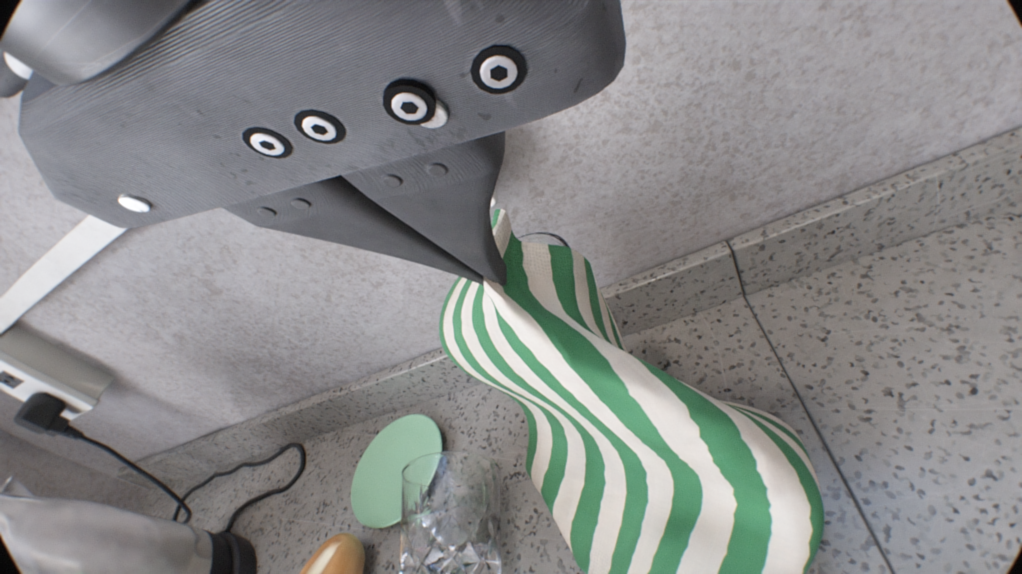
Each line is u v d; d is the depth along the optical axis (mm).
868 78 266
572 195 329
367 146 75
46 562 322
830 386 293
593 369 186
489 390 460
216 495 596
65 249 356
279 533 479
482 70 60
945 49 253
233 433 566
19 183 328
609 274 384
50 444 650
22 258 383
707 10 243
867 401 275
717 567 222
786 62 261
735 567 219
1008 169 286
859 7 240
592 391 199
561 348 185
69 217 350
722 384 333
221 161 79
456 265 160
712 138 296
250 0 52
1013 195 299
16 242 369
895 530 229
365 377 489
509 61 59
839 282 338
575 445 321
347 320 433
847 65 261
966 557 207
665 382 196
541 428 352
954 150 297
